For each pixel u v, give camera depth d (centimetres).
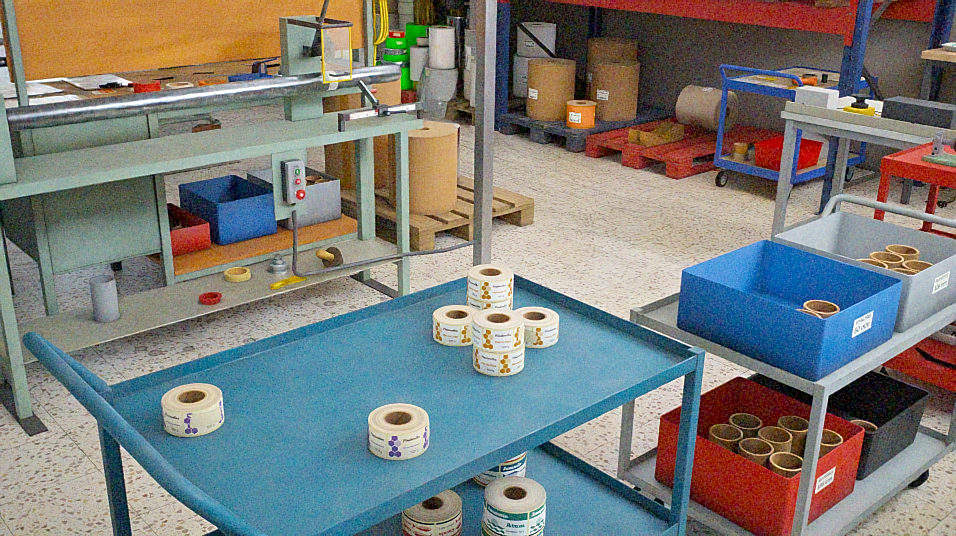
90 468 290.6
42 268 361.7
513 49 869.1
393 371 167.9
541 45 741.3
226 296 366.3
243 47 391.2
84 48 349.4
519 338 166.0
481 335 165.0
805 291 256.4
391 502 127.9
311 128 374.0
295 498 131.7
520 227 514.2
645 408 330.5
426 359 172.5
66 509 270.9
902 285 239.9
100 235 374.0
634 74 698.0
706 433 277.3
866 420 295.8
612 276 448.1
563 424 148.9
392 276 443.9
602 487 198.0
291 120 384.7
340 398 158.5
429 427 150.1
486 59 386.9
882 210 293.4
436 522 176.4
